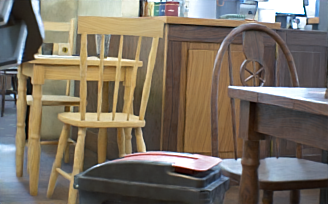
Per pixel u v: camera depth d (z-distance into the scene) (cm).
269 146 449.6
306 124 175.6
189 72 427.8
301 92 192.5
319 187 224.7
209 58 432.3
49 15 599.6
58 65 391.4
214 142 248.7
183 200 205.7
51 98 469.4
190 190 205.1
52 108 603.7
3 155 512.4
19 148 435.1
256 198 200.9
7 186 408.8
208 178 211.6
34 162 387.3
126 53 488.1
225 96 437.3
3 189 400.4
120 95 496.9
